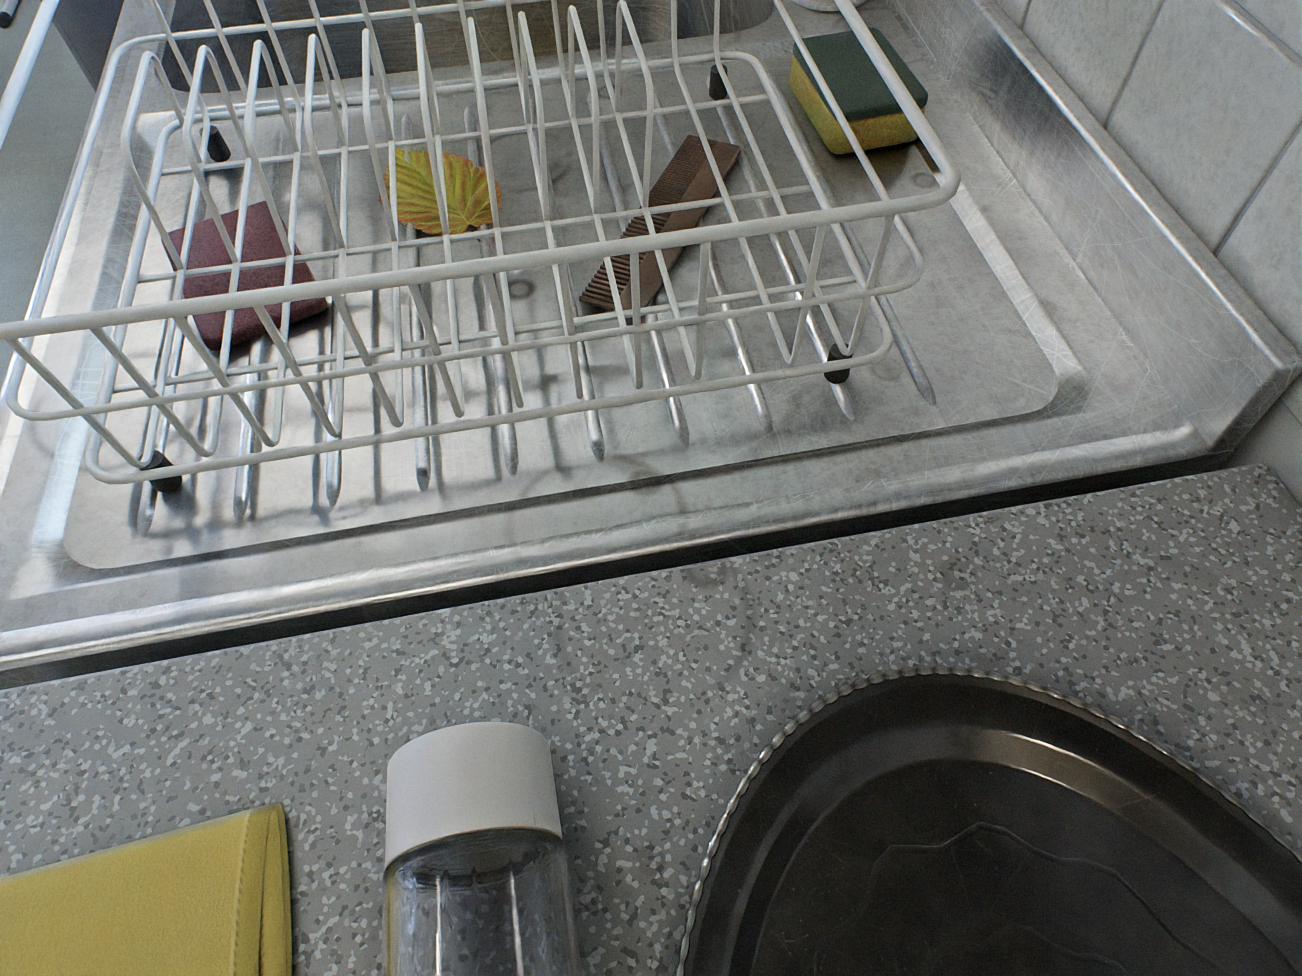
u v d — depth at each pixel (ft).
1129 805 1.037
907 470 1.395
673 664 1.173
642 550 1.319
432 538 1.340
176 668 1.187
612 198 1.852
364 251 1.659
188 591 1.295
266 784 1.093
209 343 1.583
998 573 1.244
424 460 1.443
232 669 1.184
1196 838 1.003
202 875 1.016
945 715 1.080
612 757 1.102
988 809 1.051
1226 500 1.308
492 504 1.397
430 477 1.433
